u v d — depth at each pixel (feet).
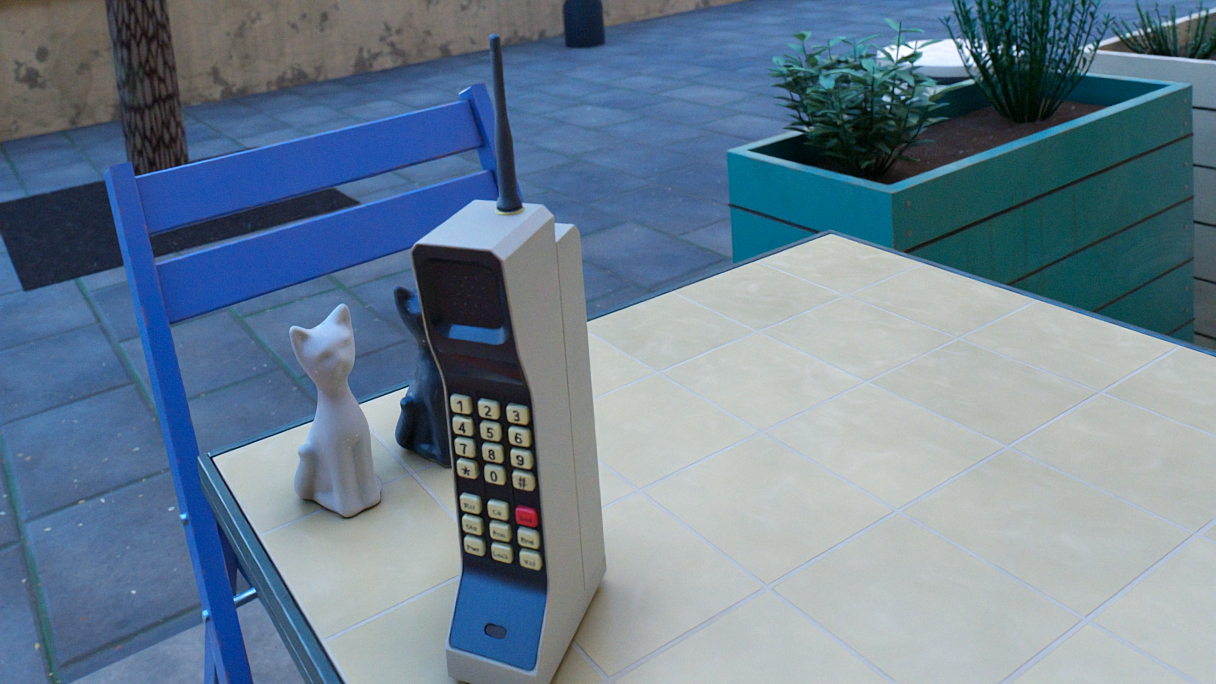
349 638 1.565
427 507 1.877
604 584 1.631
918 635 1.465
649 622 1.540
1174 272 5.582
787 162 4.834
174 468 3.021
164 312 3.122
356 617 1.609
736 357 2.333
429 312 1.412
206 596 2.906
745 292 2.677
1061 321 2.359
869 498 1.784
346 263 3.493
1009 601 1.514
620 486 1.886
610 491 1.874
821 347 2.342
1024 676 1.377
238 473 2.048
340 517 1.872
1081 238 5.069
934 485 1.803
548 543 1.430
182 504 2.998
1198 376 2.073
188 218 3.296
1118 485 1.756
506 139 1.448
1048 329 2.327
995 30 5.691
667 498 1.837
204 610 2.949
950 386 2.124
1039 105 5.708
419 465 2.016
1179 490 1.728
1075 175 5.009
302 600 1.659
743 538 1.710
